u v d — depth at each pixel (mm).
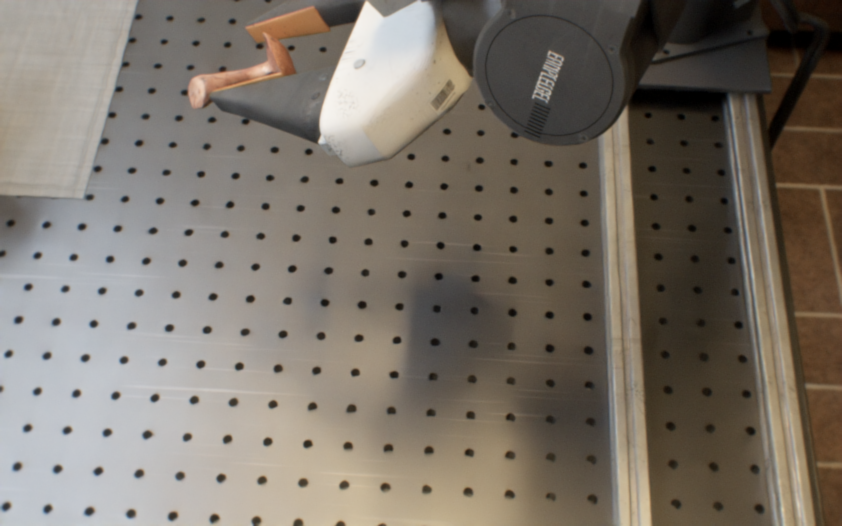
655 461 631
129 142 753
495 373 660
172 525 608
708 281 697
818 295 1720
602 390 655
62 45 799
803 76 831
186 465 627
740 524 611
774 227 720
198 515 611
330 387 654
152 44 802
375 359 665
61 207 723
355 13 515
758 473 628
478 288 692
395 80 432
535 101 371
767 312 663
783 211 1807
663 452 634
